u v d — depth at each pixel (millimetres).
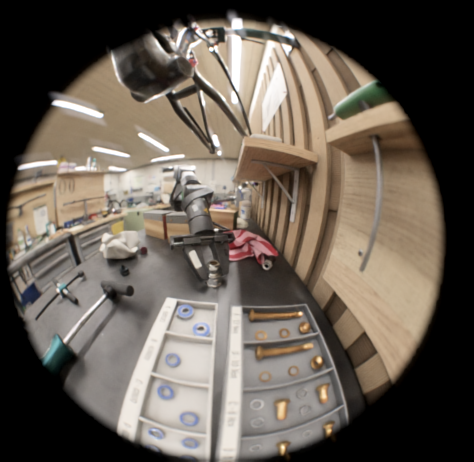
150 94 73
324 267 193
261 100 513
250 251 390
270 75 245
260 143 193
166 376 73
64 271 473
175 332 135
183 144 2956
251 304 200
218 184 4887
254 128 861
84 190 916
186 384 66
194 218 267
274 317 159
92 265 232
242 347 113
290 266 325
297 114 211
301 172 273
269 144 193
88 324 88
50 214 403
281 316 159
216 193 5054
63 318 59
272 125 429
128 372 60
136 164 4139
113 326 111
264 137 194
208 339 123
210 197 341
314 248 232
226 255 271
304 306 173
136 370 61
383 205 52
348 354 77
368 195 71
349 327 95
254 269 309
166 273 268
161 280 242
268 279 270
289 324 151
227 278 271
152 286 220
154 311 164
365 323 55
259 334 141
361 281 80
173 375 77
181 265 307
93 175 1005
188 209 282
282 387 63
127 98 588
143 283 222
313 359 83
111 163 3022
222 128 2109
